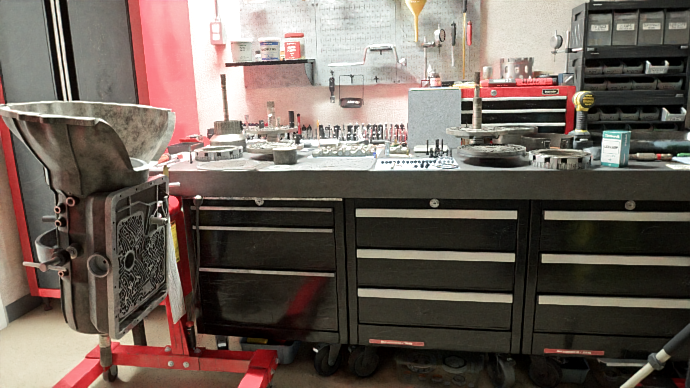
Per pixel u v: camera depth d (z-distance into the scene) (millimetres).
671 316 1620
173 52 2368
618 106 2242
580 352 1701
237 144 2185
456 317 1763
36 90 2271
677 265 1554
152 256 1474
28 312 2582
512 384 1778
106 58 2167
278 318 1898
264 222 1815
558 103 2030
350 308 1825
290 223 1795
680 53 1976
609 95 2065
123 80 2176
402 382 1884
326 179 1685
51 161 1209
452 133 1841
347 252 1776
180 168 1825
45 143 1166
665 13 1956
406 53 2354
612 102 2069
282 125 2520
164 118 1494
